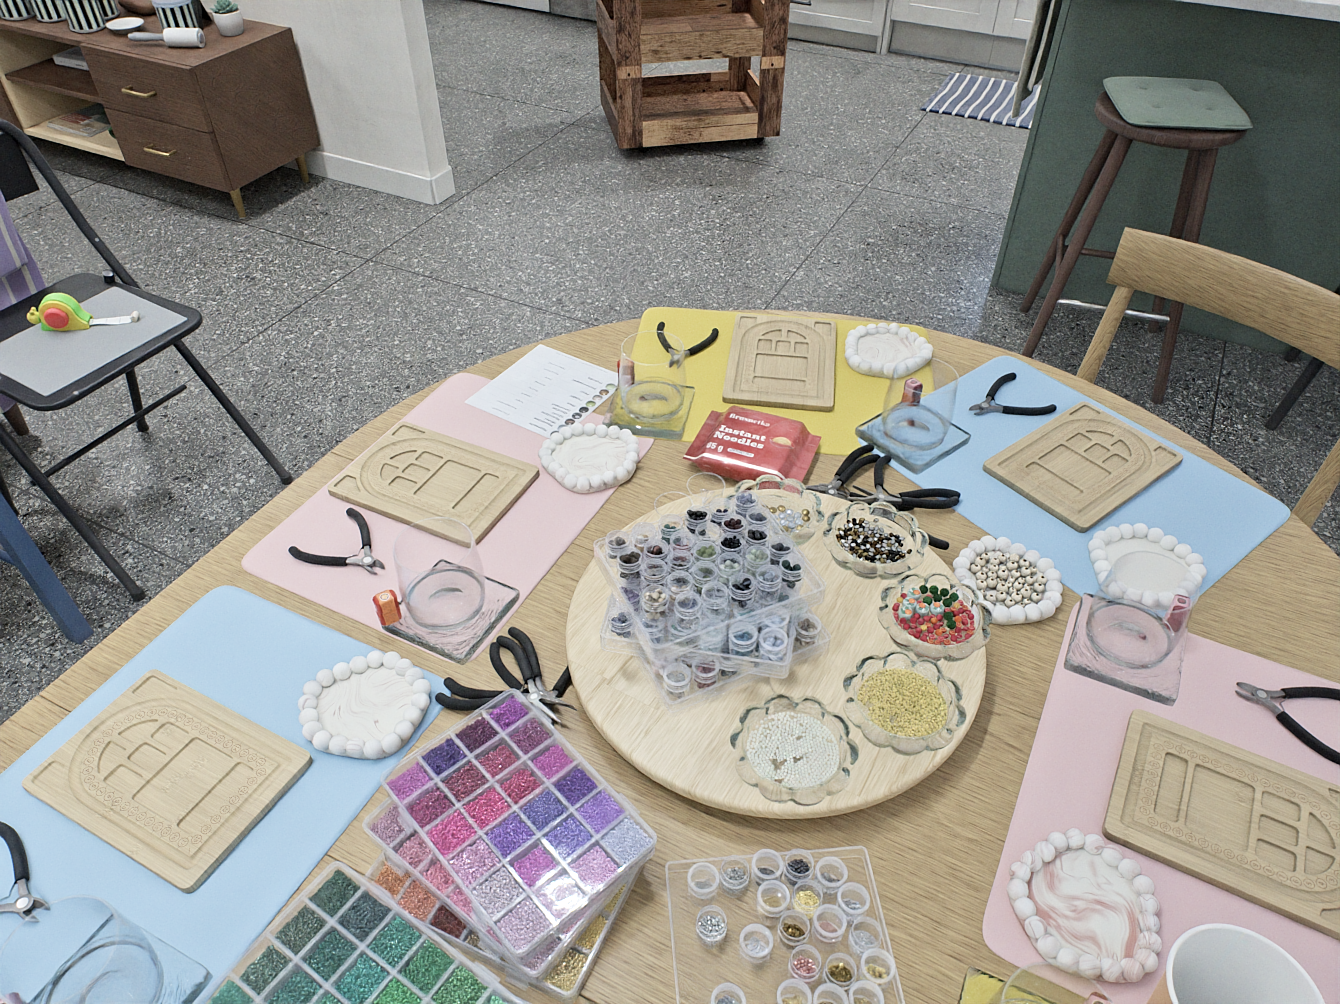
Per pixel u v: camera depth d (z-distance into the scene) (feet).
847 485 3.672
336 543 3.433
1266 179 7.882
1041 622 3.182
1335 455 4.525
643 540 2.895
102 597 6.524
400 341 8.783
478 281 9.559
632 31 10.620
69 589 6.576
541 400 4.047
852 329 4.451
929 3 13.663
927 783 2.748
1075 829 2.577
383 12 9.535
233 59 9.621
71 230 10.301
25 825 2.642
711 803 2.591
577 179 11.246
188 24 9.713
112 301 6.426
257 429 7.847
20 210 10.632
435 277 9.613
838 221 10.505
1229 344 8.786
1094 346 5.208
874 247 10.085
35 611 6.433
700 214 10.615
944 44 14.076
